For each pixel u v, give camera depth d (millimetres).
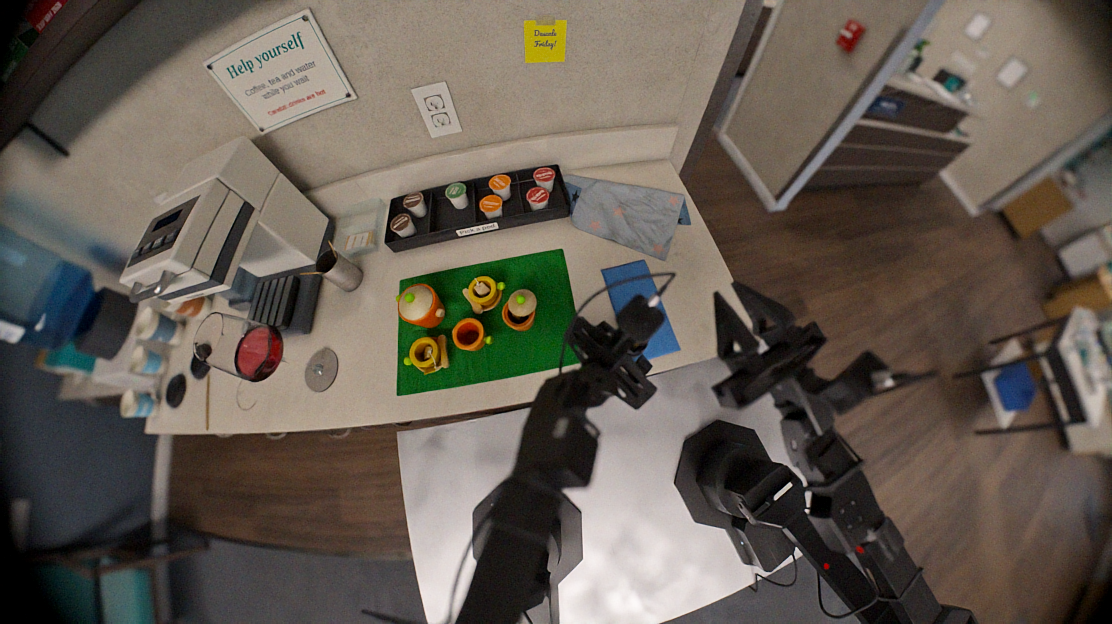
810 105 1259
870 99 969
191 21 184
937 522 851
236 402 413
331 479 1061
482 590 129
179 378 406
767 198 1791
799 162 1459
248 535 860
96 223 303
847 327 1423
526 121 562
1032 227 1643
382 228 608
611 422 515
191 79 246
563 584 384
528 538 161
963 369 1246
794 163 1498
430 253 575
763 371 250
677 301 529
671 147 676
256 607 689
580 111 566
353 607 795
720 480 396
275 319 466
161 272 229
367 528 978
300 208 489
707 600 361
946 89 1026
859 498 186
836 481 200
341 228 611
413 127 506
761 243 1685
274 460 1063
